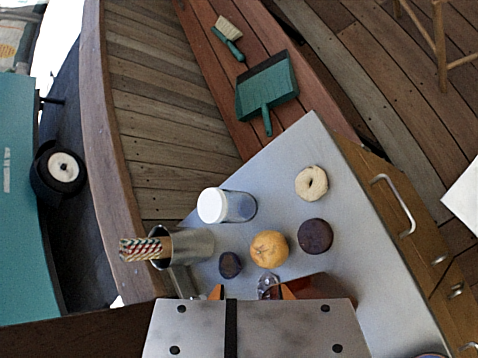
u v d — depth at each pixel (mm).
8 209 1871
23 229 1955
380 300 539
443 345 491
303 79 1104
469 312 924
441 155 1329
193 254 641
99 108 783
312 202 591
